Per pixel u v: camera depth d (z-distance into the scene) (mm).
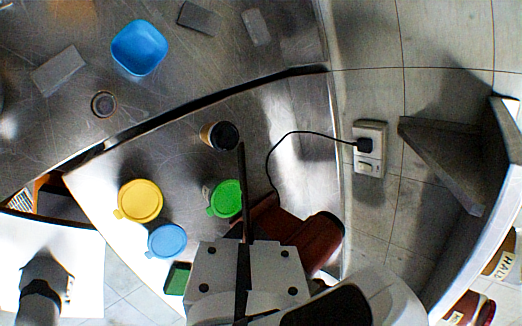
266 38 517
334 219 540
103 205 356
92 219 341
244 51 511
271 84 593
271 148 642
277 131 645
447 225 438
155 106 398
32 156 245
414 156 455
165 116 907
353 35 434
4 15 145
